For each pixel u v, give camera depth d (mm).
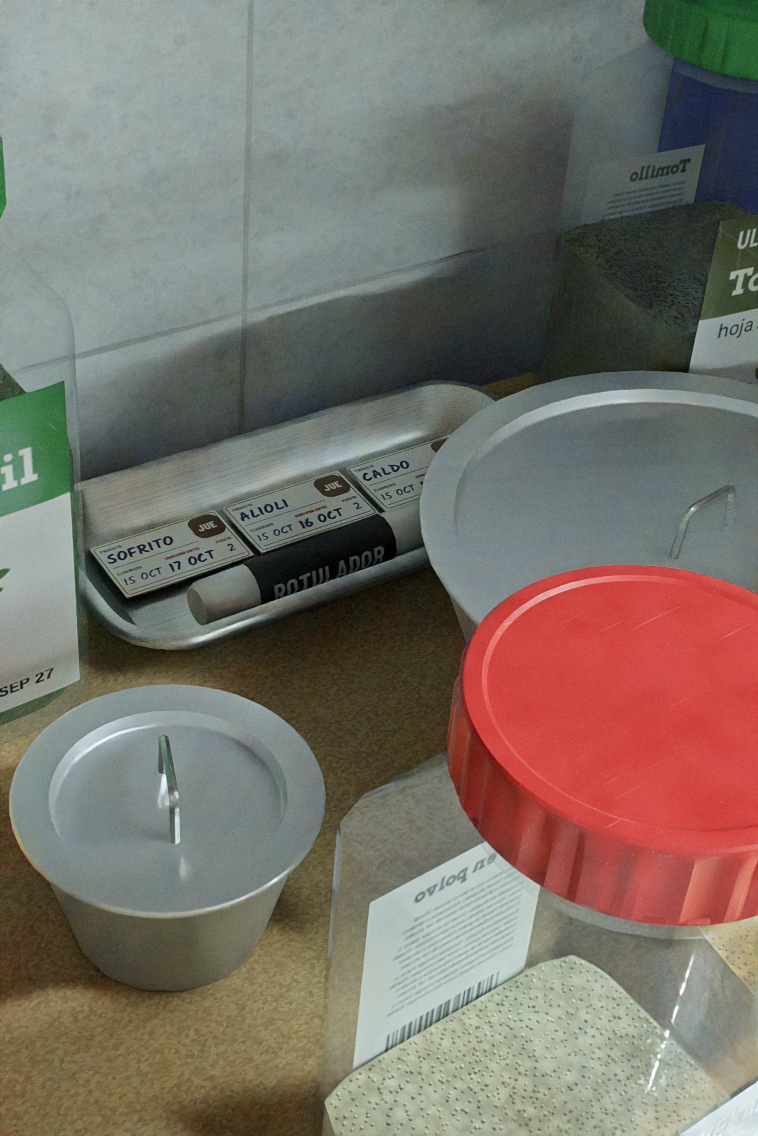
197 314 655
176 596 613
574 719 305
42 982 486
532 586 332
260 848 467
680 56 576
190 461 647
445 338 734
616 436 583
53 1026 475
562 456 572
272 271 663
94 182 598
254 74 608
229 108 610
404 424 691
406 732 571
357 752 563
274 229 652
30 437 486
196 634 571
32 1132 450
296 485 661
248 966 495
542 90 684
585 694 310
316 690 584
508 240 721
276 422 709
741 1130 332
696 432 588
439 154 675
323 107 632
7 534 501
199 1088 463
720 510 555
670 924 294
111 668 585
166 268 635
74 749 486
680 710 309
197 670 588
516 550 532
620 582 335
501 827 301
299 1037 478
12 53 554
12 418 478
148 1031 476
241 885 450
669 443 582
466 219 702
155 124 598
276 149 631
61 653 541
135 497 638
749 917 297
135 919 450
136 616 604
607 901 294
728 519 546
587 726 304
